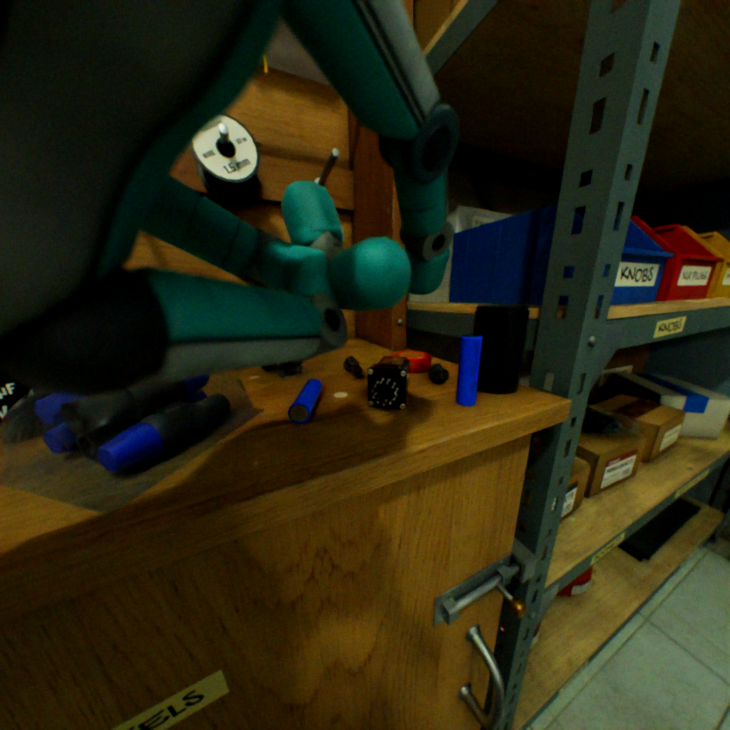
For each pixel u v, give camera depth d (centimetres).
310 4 5.6
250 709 18.9
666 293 37.4
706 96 48.5
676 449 68.7
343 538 18.7
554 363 27.7
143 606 13.8
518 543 31.5
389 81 7.0
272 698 19.5
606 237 23.1
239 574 15.8
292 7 5.7
